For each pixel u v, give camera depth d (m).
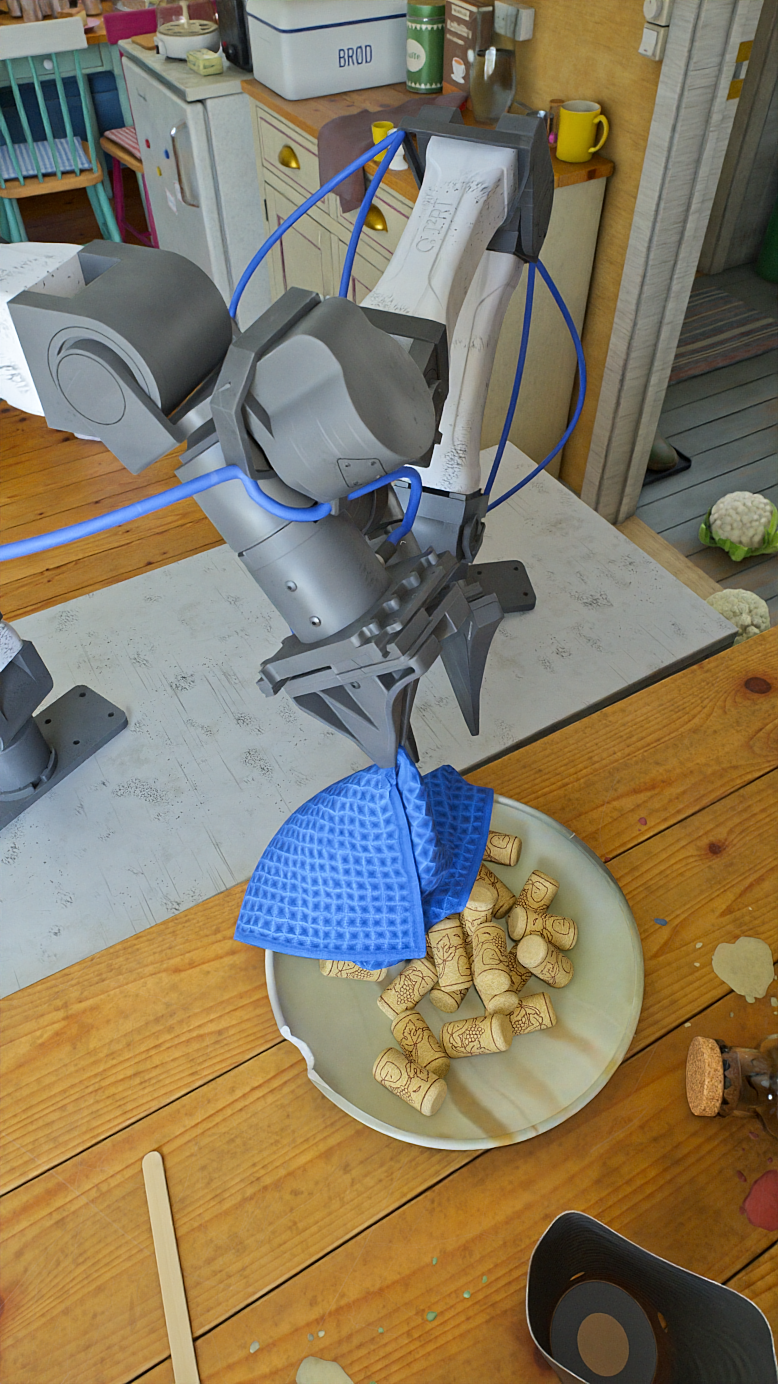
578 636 0.872
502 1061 0.558
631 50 1.659
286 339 0.340
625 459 2.212
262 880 0.599
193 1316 0.486
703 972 0.614
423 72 2.064
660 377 2.070
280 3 1.975
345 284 0.584
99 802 0.746
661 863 0.671
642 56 1.642
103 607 0.906
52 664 0.854
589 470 2.249
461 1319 0.484
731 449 2.600
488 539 0.974
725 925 0.637
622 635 0.873
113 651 0.864
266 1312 0.487
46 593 2.209
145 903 0.684
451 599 0.427
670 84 1.598
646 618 0.888
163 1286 0.493
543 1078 0.540
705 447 2.608
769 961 0.618
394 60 2.112
